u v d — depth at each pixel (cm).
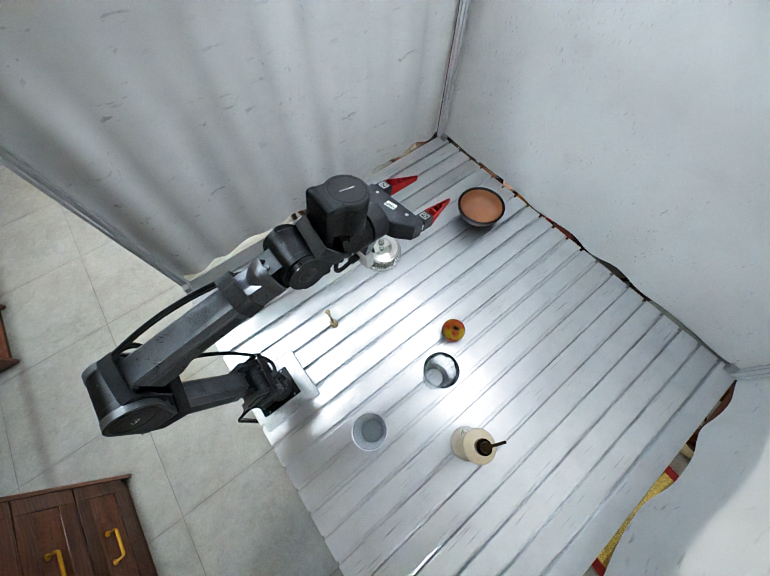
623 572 58.6
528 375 78.3
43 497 109.3
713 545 49.9
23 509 102.0
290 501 143.7
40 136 49.3
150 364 35.6
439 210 49.4
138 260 199.2
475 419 74.0
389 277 90.3
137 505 143.4
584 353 80.6
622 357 80.6
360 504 67.9
